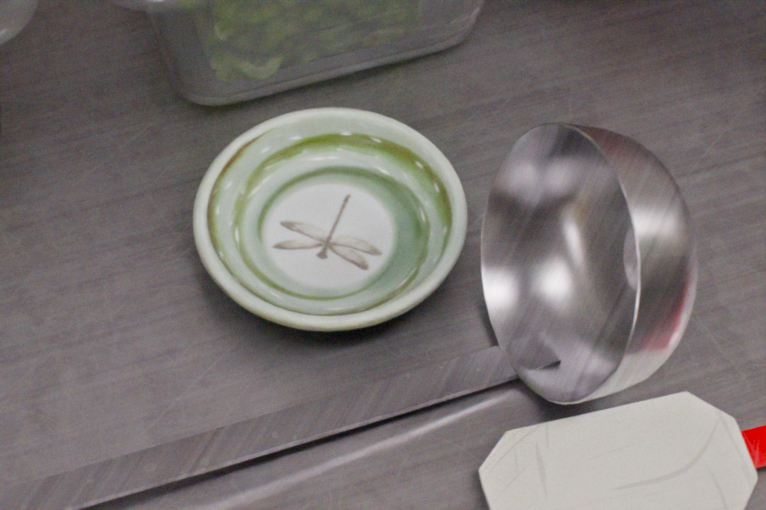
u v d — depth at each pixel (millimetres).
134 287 574
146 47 641
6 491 505
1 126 617
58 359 556
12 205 595
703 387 551
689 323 566
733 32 648
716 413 536
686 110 624
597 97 627
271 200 585
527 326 562
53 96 626
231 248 568
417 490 528
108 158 608
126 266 579
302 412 532
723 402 547
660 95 628
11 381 550
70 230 588
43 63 636
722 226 591
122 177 602
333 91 627
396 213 582
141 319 566
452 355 558
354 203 585
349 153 594
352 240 576
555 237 569
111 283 575
